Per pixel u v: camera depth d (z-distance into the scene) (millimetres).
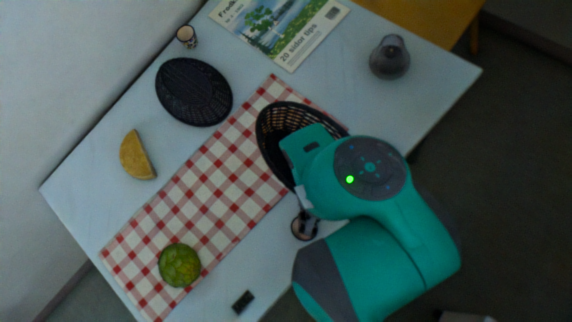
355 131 1030
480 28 1673
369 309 474
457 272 1445
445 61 1009
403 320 1455
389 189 476
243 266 1020
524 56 1586
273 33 1190
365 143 502
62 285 1841
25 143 1191
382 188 478
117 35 1179
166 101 1211
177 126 1206
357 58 1086
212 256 1051
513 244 1416
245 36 1219
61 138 1278
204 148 1151
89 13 1071
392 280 482
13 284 1579
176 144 1189
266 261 1005
